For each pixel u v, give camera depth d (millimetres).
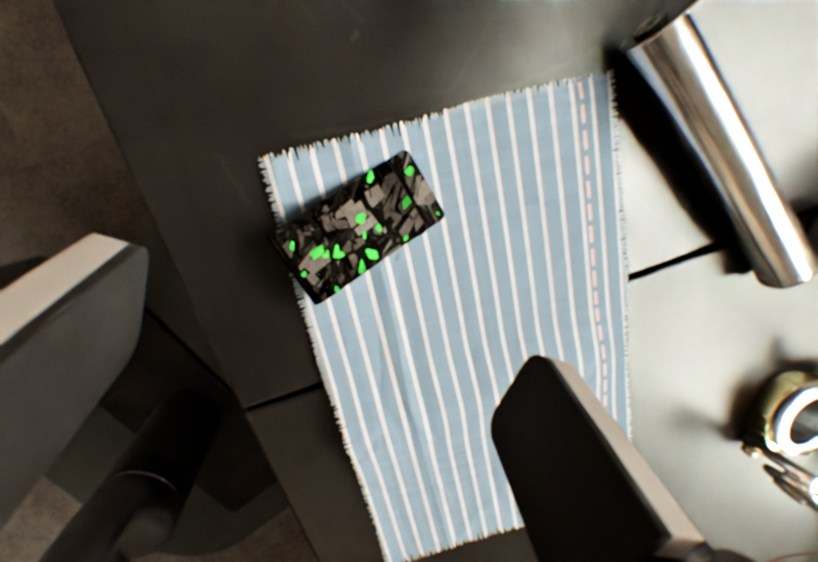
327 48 117
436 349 146
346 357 141
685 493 189
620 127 137
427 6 118
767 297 166
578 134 134
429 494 163
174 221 122
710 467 187
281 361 139
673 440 179
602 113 133
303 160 123
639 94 135
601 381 160
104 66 109
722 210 141
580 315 152
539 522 64
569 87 129
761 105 143
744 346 171
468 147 129
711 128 123
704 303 162
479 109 127
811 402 180
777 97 143
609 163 138
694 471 186
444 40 121
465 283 141
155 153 117
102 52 108
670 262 156
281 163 122
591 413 63
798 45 139
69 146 743
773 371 178
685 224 151
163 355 564
